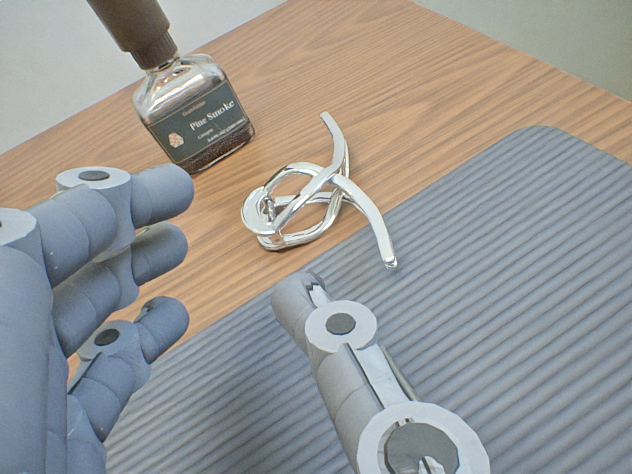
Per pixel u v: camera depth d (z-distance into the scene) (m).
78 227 0.075
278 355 0.158
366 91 0.251
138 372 0.110
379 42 0.282
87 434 0.087
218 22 0.377
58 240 0.070
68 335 0.084
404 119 0.224
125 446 0.155
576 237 0.149
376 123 0.229
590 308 0.133
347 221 0.192
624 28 0.583
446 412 0.075
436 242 0.167
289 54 0.313
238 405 0.151
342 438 0.083
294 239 0.188
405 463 0.067
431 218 0.175
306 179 0.219
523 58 0.224
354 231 0.187
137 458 0.150
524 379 0.126
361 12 0.319
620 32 0.585
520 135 0.187
